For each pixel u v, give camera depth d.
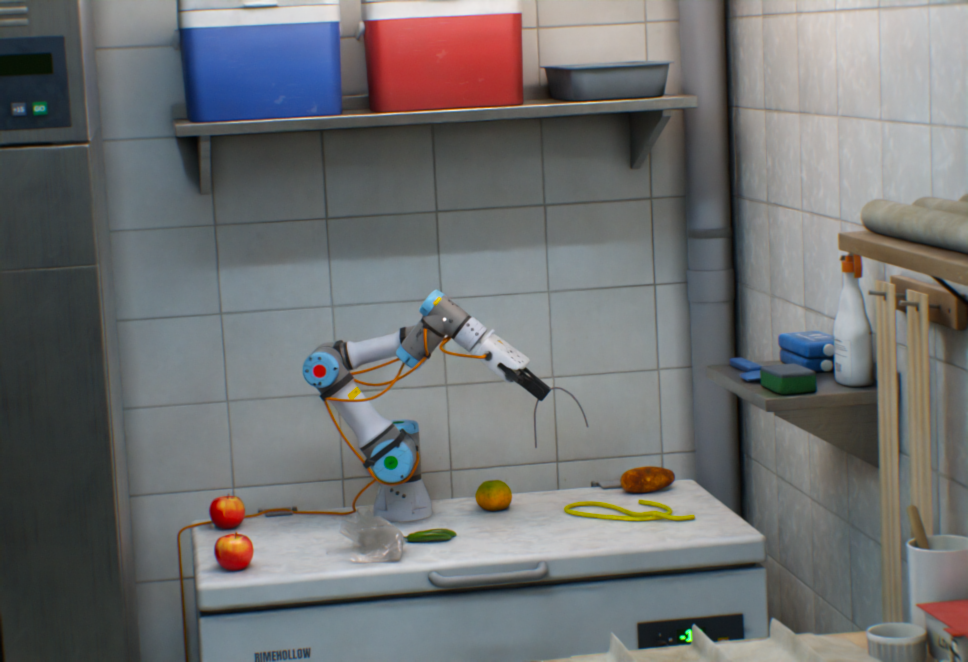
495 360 4.470
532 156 4.922
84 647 3.929
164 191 4.805
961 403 3.619
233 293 4.857
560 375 4.996
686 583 4.374
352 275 4.893
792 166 4.479
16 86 3.798
